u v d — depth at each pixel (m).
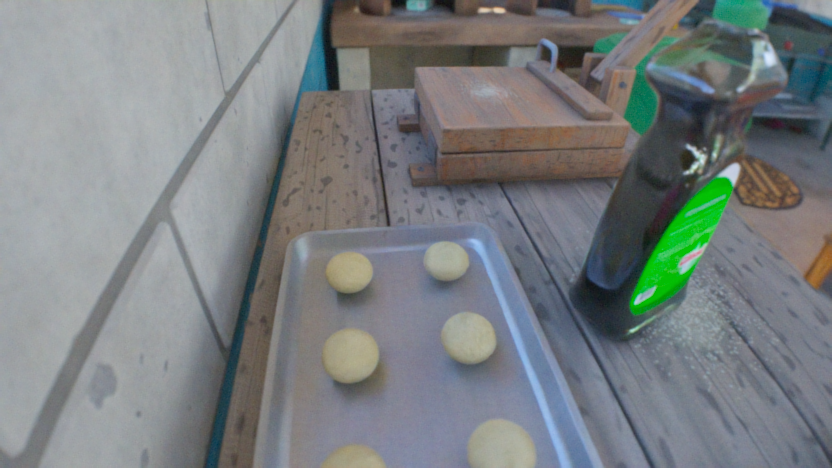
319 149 0.624
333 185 0.543
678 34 1.912
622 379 0.318
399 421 0.288
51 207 0.172
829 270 1.389
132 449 0.218
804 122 3.038
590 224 0.481
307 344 0.339
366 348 0.300
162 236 0.282
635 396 0.306
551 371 0.301
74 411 0.175
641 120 1.467
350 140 0.650
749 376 0.315
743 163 2.367
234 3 0.478
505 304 0.375
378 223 0.478
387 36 1.788
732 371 0.320
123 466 0.207
